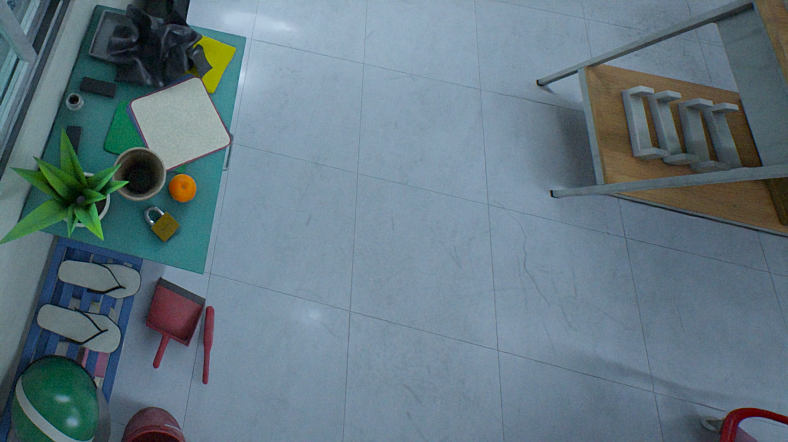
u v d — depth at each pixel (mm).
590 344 1566
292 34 2070
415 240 1701
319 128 1881
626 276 1660
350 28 2088
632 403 1496
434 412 1476
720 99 1706
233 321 1577
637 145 1602
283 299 1609
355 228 1715
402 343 1557
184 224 859
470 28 2100
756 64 1256
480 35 2085
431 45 2058
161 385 1495
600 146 1624
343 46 2048
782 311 1620
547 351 1555
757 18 1279
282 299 1609
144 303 1596
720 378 1530
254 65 2000
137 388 1490
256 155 1828
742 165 1600
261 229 1708
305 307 1599
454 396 1496
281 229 1709
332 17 2112
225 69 998
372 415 1470
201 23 2086
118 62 949
